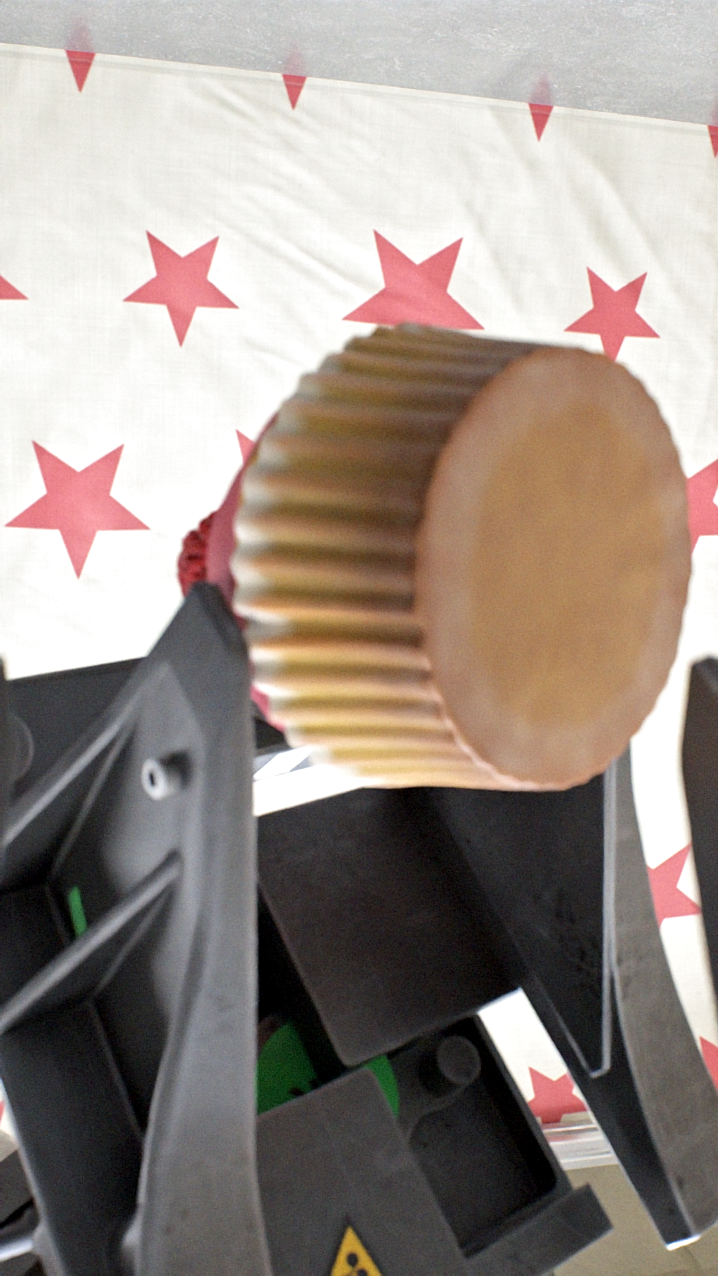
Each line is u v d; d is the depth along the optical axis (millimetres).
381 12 684
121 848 159
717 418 929
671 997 196
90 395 814
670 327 906
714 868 98
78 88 777
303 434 132
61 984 161
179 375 826
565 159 863
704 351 916
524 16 681
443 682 123
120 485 830
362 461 126
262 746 257
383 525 122
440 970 210
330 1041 193
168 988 152
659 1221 189
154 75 787
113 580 841
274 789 898
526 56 750
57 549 828
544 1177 208
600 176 872
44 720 234
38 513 820
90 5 690
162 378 824
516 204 860
